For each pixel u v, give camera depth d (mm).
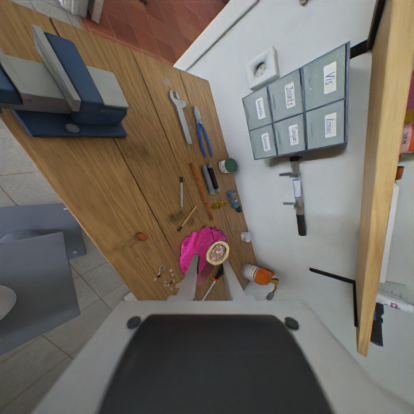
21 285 344
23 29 236
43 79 198
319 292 697
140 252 379
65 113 252
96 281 1029
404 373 618
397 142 211
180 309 76
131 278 364
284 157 512
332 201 484
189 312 74
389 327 565
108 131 308
